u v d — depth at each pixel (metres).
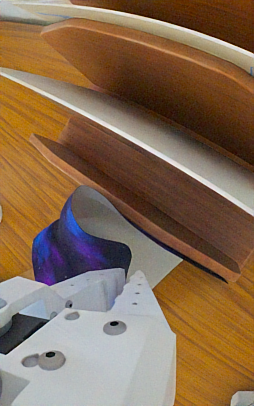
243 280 0.162
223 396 0.159
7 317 0.060
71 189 0.217
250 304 0.159
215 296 0.169
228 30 0.088
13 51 0.263
